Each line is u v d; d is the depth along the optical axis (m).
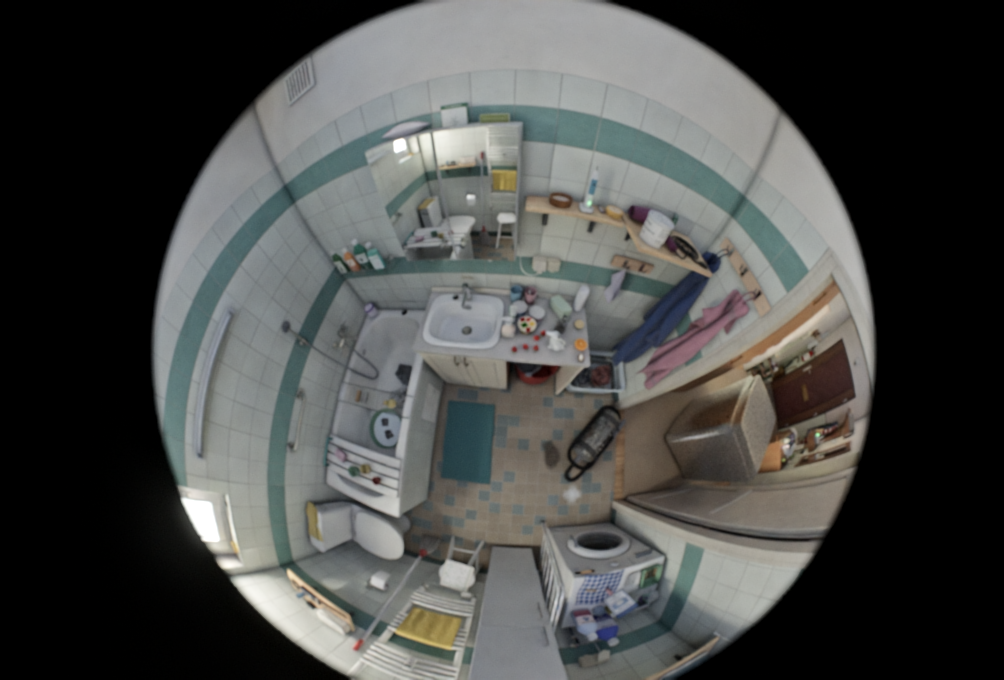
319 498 0.810
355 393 1.269
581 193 0.662
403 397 1.588
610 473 1.562
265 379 0.562
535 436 1.717
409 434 1.213
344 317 1.252
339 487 0.932
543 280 1.185
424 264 1.107
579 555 0.854
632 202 0.640
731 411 0.951
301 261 0.732
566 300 1.296
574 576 0.619
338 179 0.507
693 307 0.884
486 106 0.354
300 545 0.427
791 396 1.280
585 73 0.193
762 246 0.340
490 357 1.129
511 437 1.710
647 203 0.621
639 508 1.125
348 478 1.037
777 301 0.321
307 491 0.720
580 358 1.097
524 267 1.104
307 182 0.438
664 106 0.207
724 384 1.913
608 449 1.659
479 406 1.811
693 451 1.286
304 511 0.620
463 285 1.156
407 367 1.694
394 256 1.005
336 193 0.572
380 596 0.469
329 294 1.052
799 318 0.377
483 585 0.905
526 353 1.135
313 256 0.819
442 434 1.697
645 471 1.547
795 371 1.246
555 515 1.413
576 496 1.484
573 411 1.813
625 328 1.542
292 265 0.670
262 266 0.451
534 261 1.002
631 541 0.900
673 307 0.956
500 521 1.387
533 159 0.554
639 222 0.669
